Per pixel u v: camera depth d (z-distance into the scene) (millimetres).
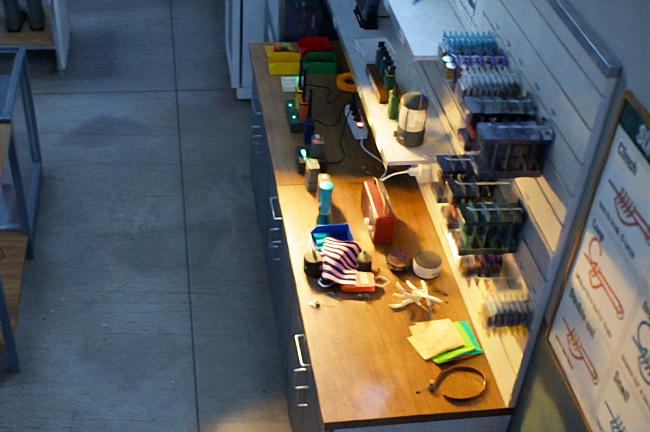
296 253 3385
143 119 5638
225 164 5322
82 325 4256
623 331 2141
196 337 4241
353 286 3224
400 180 3785
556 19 2376
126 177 5166
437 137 3328
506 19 2720
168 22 6652
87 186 5079
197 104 5810
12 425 3791
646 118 1984
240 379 4060
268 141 3947
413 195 3708
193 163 5310
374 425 2827
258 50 4570
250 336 4267
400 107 3474
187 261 4646
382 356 3009
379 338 3072
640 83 2030
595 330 2283
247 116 5736
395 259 3331
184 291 4475
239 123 5669
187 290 4482
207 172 5250
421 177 3580
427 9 3199
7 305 4107
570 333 2429
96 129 5522
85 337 4199
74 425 3810
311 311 3153
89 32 6462
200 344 4209
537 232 2564
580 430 2417
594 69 2179
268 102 4194
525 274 2666
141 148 5396
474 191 2718
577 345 2390
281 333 3974
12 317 4051
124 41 6391
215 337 4248
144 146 5413
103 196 5019
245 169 5295
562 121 2369
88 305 4360
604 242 2214
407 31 3060
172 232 4817
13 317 4051
